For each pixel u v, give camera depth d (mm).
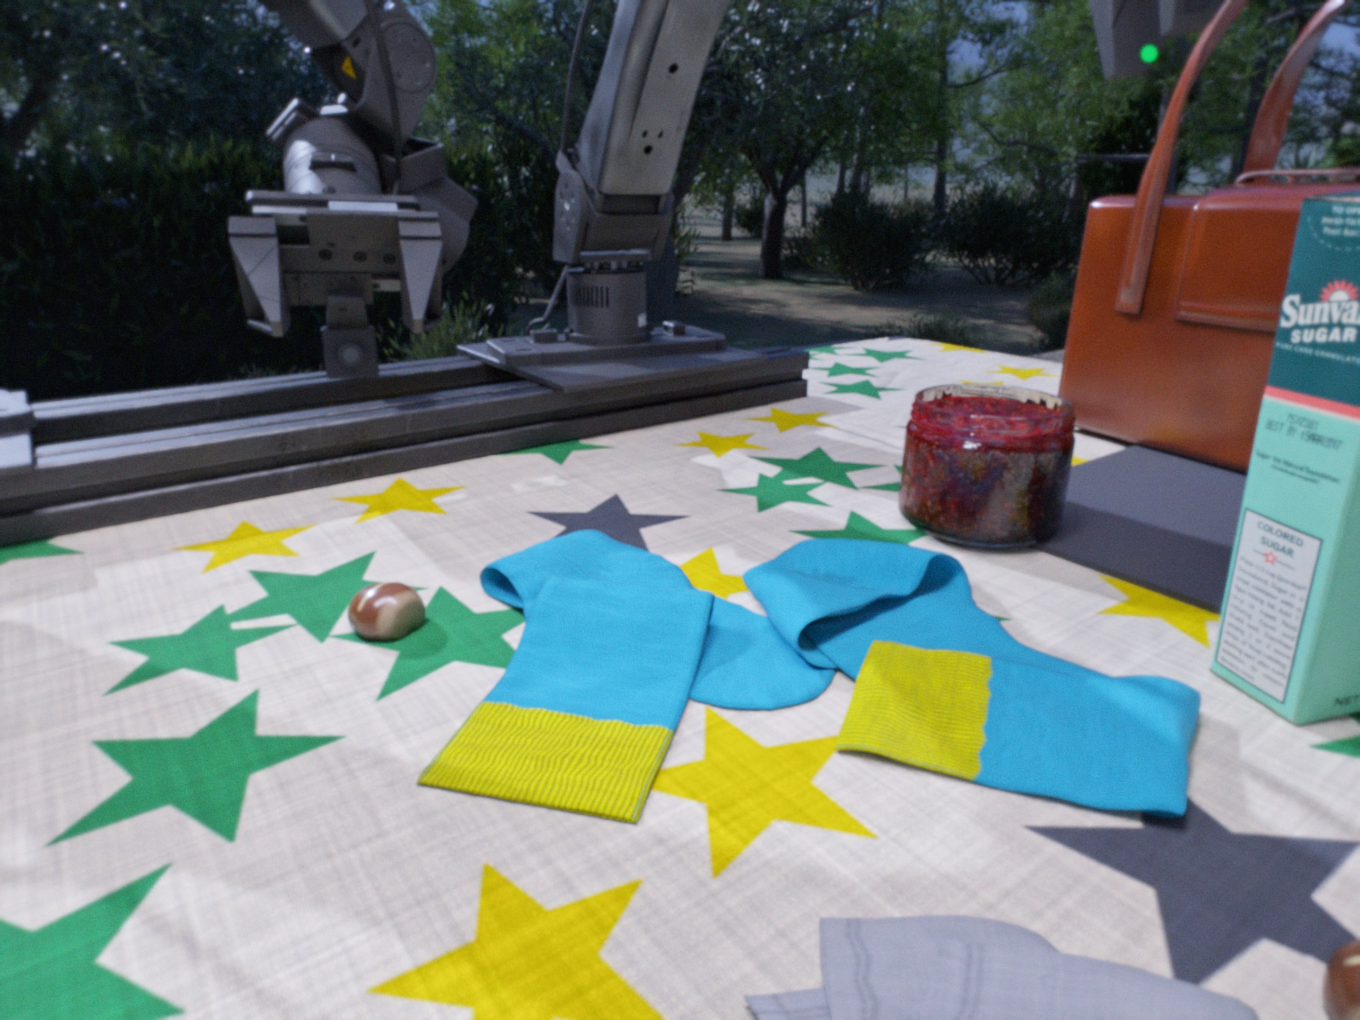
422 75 598
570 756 278
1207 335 548
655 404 666
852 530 468
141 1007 196
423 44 593
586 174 625
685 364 663
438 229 544
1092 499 504
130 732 293
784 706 308
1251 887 230
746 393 717
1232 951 211
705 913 221
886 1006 190
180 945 212
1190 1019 165
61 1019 193
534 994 199
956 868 236
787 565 401
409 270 519
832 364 902
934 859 240
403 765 277
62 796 263
